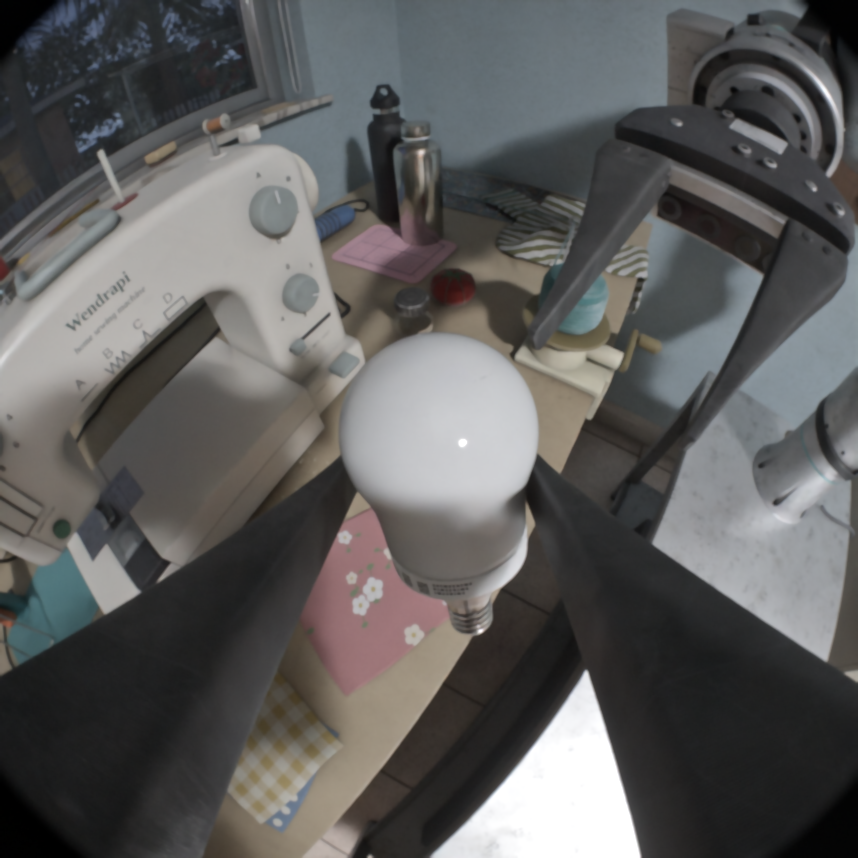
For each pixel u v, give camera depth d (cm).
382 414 6.7
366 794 66.8
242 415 32.7
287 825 18.1
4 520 13.3
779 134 8.7
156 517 27.0
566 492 7.1
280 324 31.5
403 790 67.7
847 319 49.6
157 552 25.5
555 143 68.4
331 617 29.4
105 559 24.6
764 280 8.8
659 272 77.8
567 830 25.5
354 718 24.5
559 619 80.0
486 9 48.2
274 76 54.2
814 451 37.1
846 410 30.7
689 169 11.1
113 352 18.6
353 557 32.5
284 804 19.1
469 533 7.4
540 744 33.2
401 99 76.1
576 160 69.0
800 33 5.9
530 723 59.4
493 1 45.9
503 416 6.7
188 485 28.7
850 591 49.7
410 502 6.8
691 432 8.6
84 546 25.1
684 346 87.7
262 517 6.3
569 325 36.3
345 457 7.5
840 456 32.5
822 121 8.0
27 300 13.6
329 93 59.1
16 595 25.7
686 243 68.0
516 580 100.2
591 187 12.0
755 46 7.3
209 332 51.2
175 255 19.8
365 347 47.0
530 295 51.6
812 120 8.1
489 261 56.7
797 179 8.1
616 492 107.0
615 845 22.7
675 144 10.7
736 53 9.0
